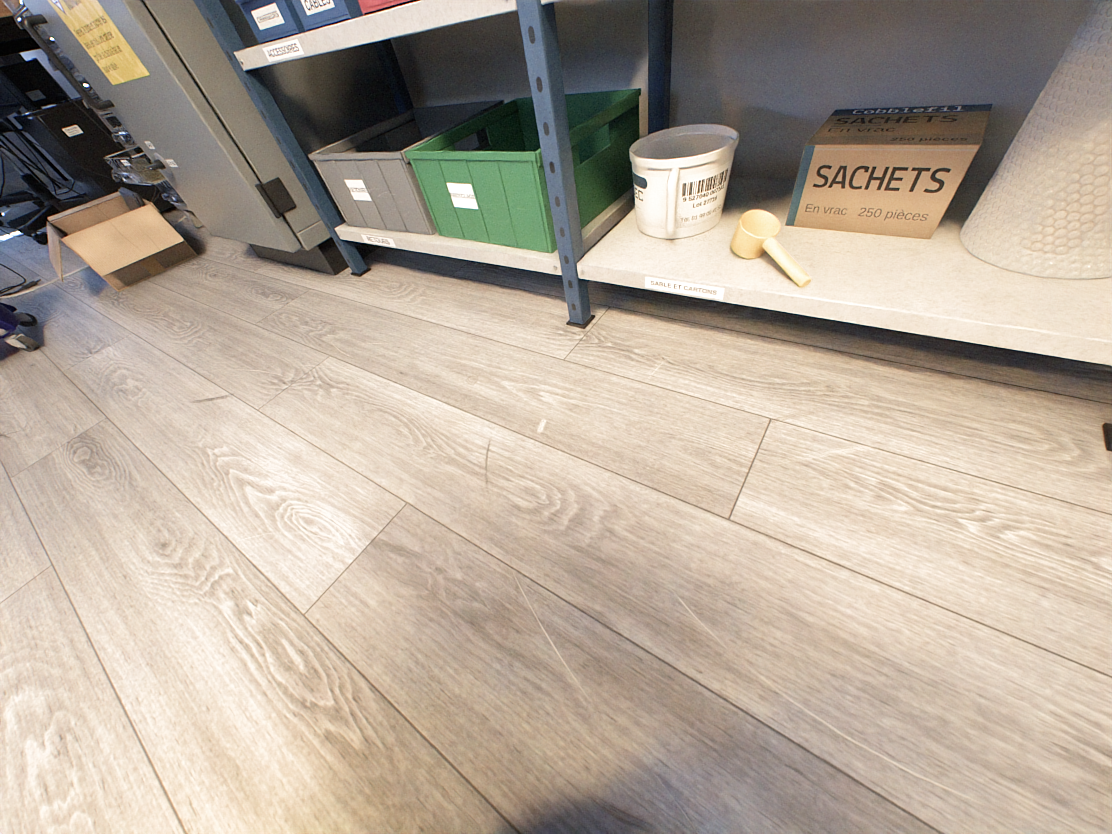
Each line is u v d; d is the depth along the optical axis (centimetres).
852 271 57.5
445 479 63.6
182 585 59.2
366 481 66.2
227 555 61.3
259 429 80.2
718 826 33.9
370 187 93.5
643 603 46.4
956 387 58.2
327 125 107.2
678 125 89.2
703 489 54.6
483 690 43.5
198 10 82.2
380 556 56.5
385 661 47.2
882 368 62.8
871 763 34.7
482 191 76.4
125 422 90.4
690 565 48.3
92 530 69.9
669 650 42.9
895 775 34.0
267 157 99.1
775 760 35.9
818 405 60.3
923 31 62.8
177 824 40.5
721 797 35.0
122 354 113.6
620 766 37.5
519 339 84.8
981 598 41.1
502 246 83.5
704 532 50.7
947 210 63.4
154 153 113.2
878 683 38.1
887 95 69.5
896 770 34.2
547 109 56.5
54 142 184.9
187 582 59.3
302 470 70.5
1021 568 42.2
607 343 78.8
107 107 105.6
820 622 42.2
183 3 80.3
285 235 107.7
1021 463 49.4
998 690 36.4
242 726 45.3
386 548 57.2
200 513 68.0
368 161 87.9
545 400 71.4
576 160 73.4
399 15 58.8
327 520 62.3
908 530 46.6
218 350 105.1
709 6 73.6
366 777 40.3
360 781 40.2
